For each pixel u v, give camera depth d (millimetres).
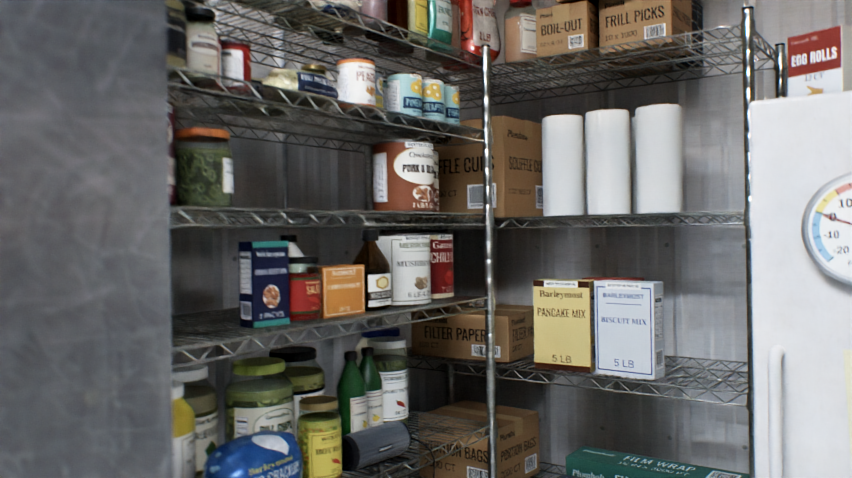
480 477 2217
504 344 2160
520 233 2630
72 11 716
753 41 1697
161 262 794
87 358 724
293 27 1689
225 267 1932
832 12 2051
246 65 1478
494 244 2686
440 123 1865
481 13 2092
